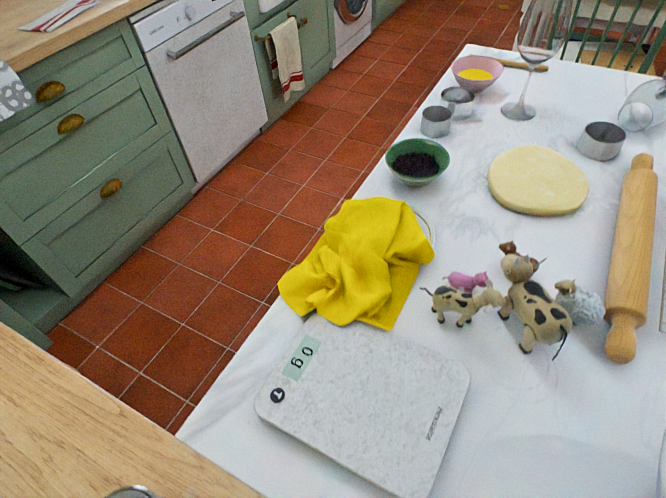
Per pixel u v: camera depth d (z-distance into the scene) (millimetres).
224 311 1673
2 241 1456
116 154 1578
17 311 1581
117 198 1658
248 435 485
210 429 492
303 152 2308
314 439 461
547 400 493
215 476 459
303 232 1925
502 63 987
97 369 1541
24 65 1197
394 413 475
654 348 527
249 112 2167
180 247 1905
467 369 504
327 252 612
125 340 1612
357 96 2647
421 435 458
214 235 1942
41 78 1272
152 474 464
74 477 466
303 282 597
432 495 437
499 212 691
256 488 450
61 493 456
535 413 484
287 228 1946
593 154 757
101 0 1410
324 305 569
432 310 574
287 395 494
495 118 860
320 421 473
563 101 887
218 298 1715
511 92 919
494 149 796
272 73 2207
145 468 468
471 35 3106
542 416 482
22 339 583
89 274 1656
